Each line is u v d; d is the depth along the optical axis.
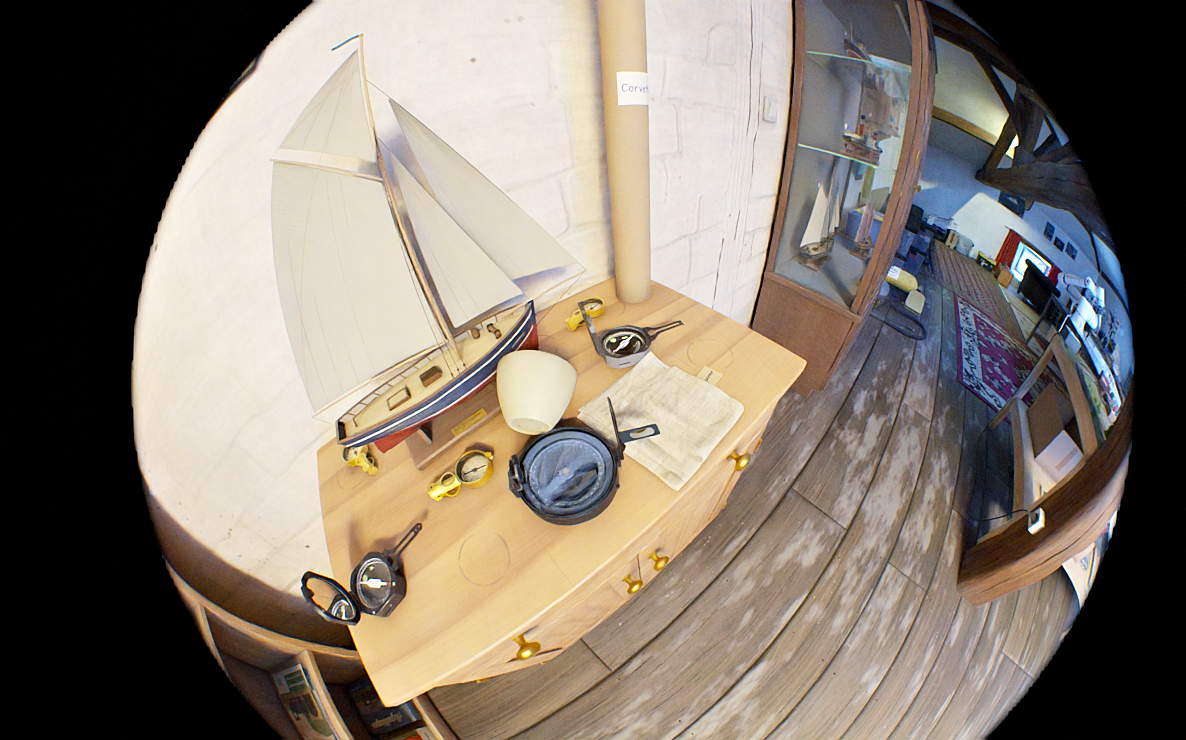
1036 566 0.289
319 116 0.109
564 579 0.256
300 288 0.187
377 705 0.383
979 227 3.115
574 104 0.382
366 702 0.375
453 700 0.546
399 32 0.139
